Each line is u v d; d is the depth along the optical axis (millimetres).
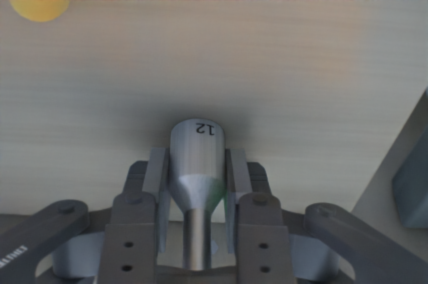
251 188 156
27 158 197
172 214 233
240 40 151
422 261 120
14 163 200
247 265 110
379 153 198
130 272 106
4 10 141
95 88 167
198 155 169
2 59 156
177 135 177
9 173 206
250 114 178
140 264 109
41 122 180
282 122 182
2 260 117
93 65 158
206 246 156
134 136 187
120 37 150
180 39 151
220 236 243
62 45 152
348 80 165
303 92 170
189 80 164
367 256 122
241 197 148
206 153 170
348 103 174
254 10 142
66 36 149
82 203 143
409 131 295
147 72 161
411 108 177
